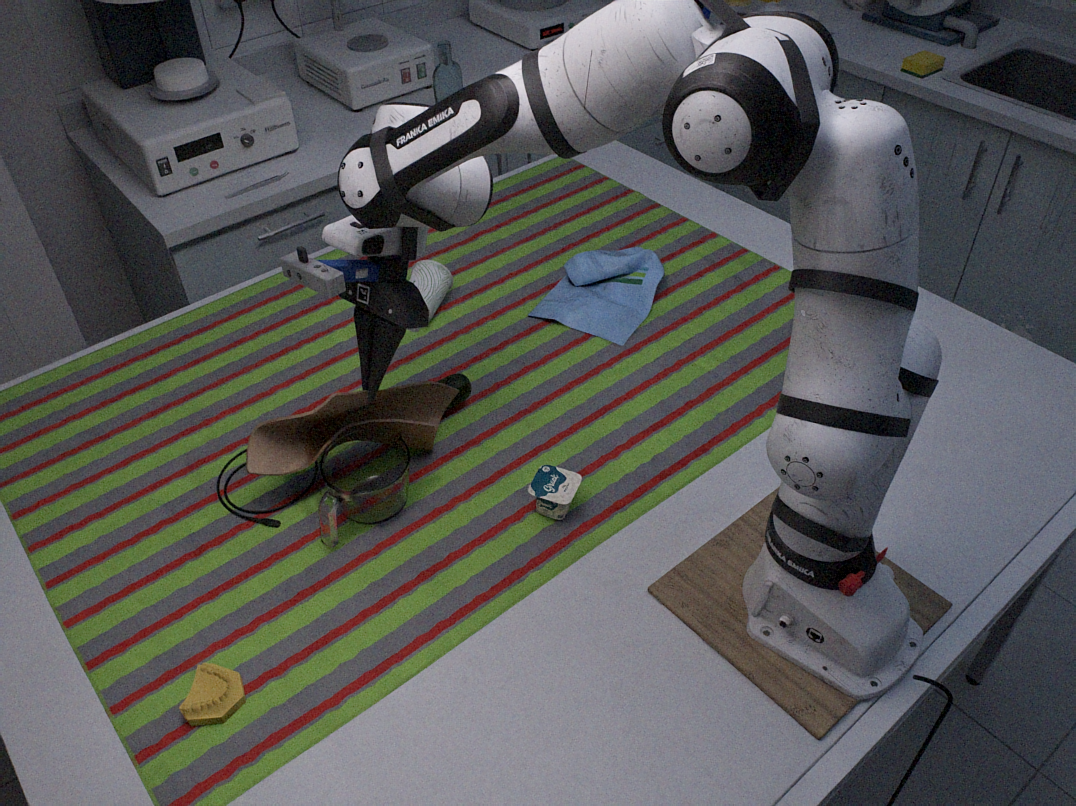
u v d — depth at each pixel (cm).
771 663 104.9
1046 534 119.6
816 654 104.6
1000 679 193.9
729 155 70.1
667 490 127.0
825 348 80.6
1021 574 114.8
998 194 213.7
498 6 240.6
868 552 99.6
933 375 89.0
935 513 122.6
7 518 125.9
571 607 112.7
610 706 102.4
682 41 74.9
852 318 78.2
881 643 100.0
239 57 222.5
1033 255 213.5
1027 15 243.4
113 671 107.0
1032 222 210.1
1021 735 184.0
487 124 83.2
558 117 82.2
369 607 113.3
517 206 187.7
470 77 223.1
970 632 108.6
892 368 80.0
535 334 154.7
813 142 70.6
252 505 126.7
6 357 203.2
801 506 95.5
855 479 80.9
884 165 71.3
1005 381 142.7
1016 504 123.4
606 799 94.3
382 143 90.8
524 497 126.6
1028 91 235.8
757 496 125.8
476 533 121.9
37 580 117.6
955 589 113.1
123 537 122.8
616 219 182.8
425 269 157.6
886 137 70.8
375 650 108.6
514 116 82.6
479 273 169.2
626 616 111.5
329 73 210.2
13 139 200.5
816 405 80.5
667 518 123.2
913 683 103.7
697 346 151.0
